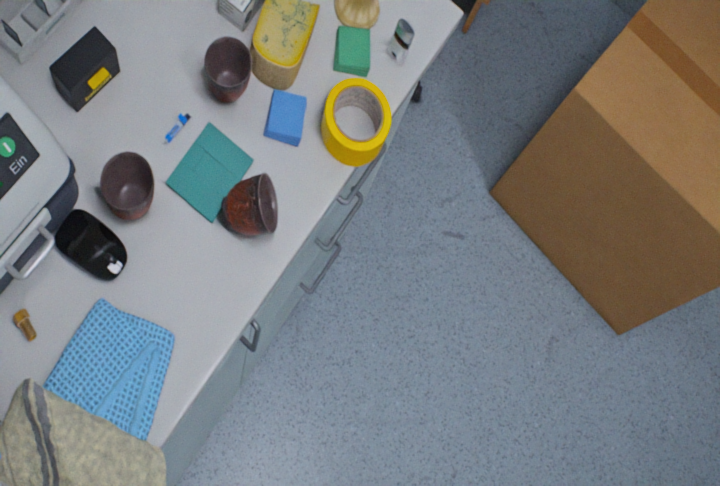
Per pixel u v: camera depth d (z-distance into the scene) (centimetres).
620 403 193.1
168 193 100.1
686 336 202.4
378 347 189.4
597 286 194.5
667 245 166.8
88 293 93.8
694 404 195.8
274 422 179.1
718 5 175.9
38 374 89.5
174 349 92.7
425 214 204.9
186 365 92.2
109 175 94.8
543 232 199.8
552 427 188.3
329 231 149.1
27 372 89.4
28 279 93.4
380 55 113.0
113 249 94.2
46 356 90.4
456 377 189.4
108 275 93.3
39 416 82.3
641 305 185.1
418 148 212.2
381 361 188.2
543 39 232.1
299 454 177.3
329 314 190.7
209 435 176.0
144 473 84.8
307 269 153.2
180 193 99.6
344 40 111.1
